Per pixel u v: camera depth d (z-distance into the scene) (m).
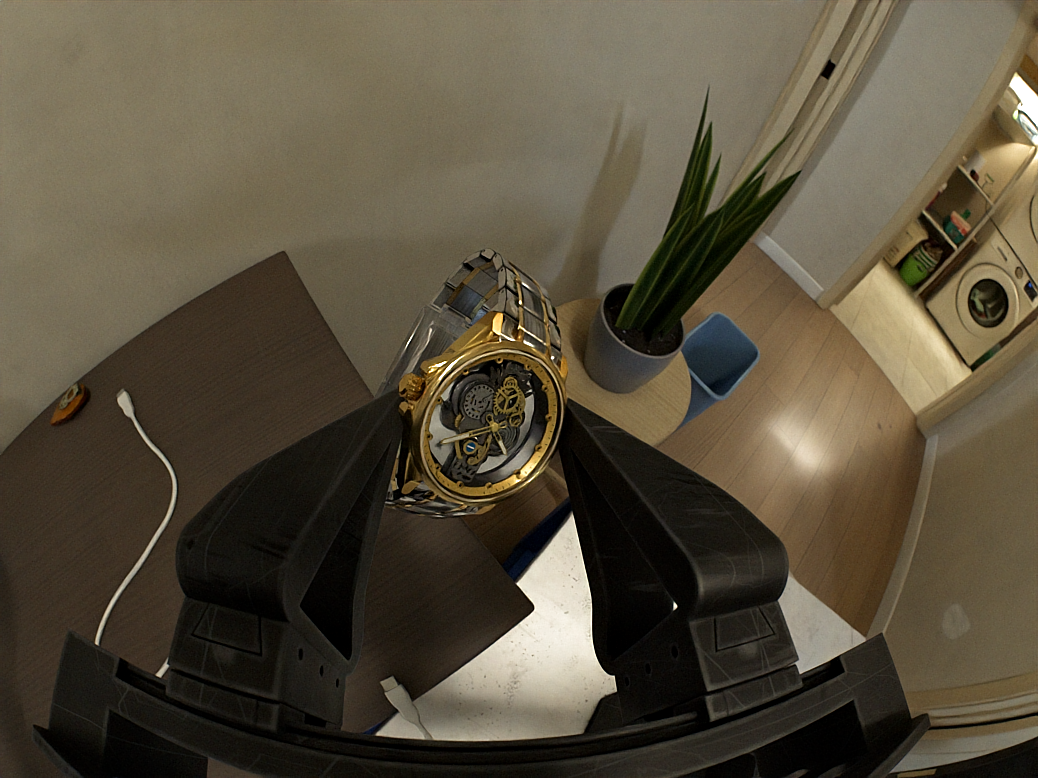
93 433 0.197
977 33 0.392
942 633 0.620
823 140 1.314
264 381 0.251
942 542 0.916
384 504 0.101
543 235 0.618
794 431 1.322
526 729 0.268
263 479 0.062
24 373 0.162
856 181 1.293
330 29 0.197
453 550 0.223
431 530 0.226
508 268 0.113
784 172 1.528
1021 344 0.860
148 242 0.215
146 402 0.221
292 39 0.185
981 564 0.645
